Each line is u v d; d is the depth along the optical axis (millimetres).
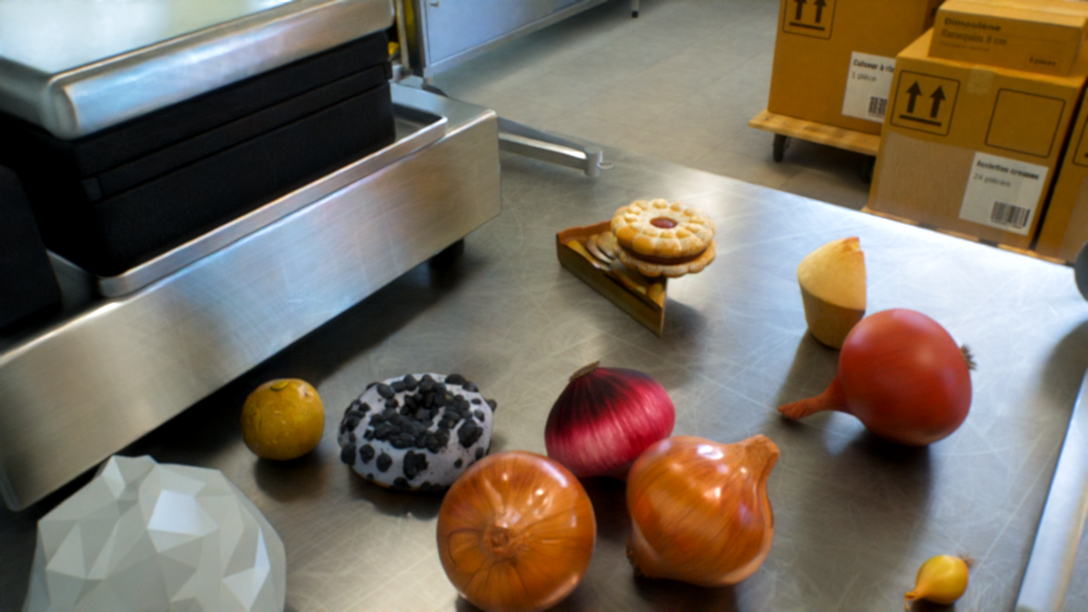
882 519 451
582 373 462
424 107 646
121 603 313
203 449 506
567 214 729
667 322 599
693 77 3590
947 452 490
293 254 527
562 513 385
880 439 500
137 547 326
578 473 449
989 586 416
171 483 360
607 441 436
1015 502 459
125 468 363
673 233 586
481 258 674
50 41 440
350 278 572
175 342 479
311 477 486
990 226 2160
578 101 3403
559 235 652
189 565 336
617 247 609
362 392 545
